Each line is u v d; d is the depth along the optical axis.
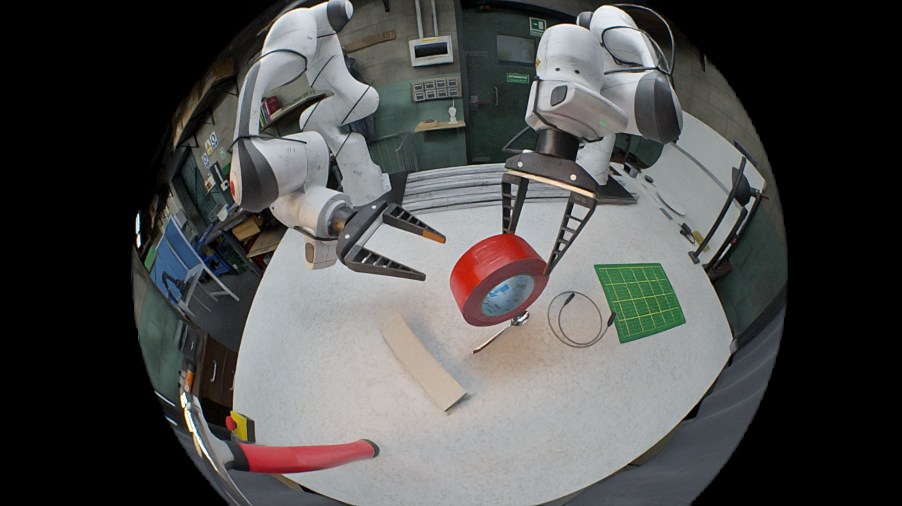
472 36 0.859
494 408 0.302
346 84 0.326
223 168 0.932
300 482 0.165
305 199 0.245
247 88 0.073
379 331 0.406
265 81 0.092
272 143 0.156
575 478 0.189
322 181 0.277
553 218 0.589
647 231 0.541
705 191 0.598
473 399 0.315
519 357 0.356
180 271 0.758
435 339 0.391
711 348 0.239
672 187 0.893
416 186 0.685
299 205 0.244
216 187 1.138
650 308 0.370
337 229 0.263
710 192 0.549
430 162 1.680
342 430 0.272
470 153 1.631
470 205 0.631
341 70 0.285
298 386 0.320
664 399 0.229
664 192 0.856
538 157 0.197
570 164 0.174
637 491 0.076
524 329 0.389
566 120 0.149
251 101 0.092
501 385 0.327
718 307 0.300
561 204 0.634
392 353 0.376
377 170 0.605
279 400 0.290
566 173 0.180
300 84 0.809
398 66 0.947
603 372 0.310
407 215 0.307
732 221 0.388
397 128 1.385
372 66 0.901
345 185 0.589
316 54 0.194
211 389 0.364
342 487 0.188
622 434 0.219
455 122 1.288
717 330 0.259
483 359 0.360
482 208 0.634
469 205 0.631
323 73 0.256
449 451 0.258
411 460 0.246
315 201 0.244
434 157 1.644
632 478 0.120
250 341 0.379
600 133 0.145
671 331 0.320
